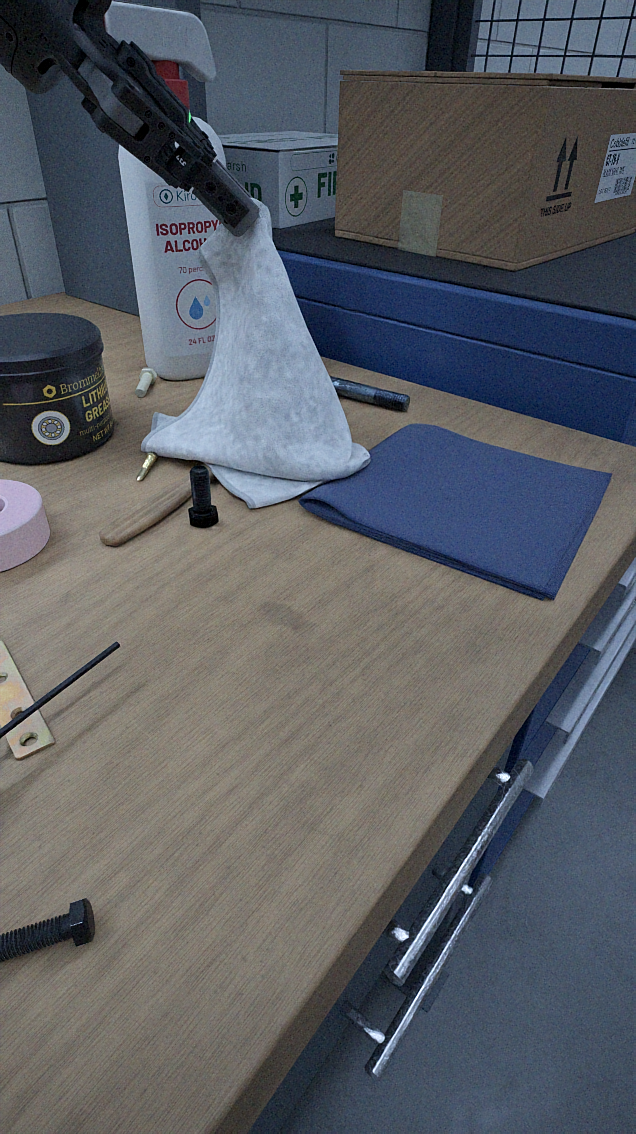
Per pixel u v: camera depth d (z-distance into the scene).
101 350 0.471
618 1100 0.918
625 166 0.706
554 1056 0.958
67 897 0.225
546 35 1.588
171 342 0.584
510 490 0.448
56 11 0.320
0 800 0.255
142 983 0.205
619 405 0.541
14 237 0.790
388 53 1.178
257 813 0.253
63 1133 0.175
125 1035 0.193
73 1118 0.178
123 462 0.479
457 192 0.626
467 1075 0.937
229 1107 0.182
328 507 0.422
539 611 0.354
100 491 0.445
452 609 0.354
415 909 0.545
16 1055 0.189
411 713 0.295
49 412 0.451
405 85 0.616
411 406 0.574
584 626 0.390
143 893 0.227
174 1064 0.188
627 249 0.724
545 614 0.352
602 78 0.593
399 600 0.359
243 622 0.341
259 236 0.410
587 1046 0.969
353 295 0.650
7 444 0.460
